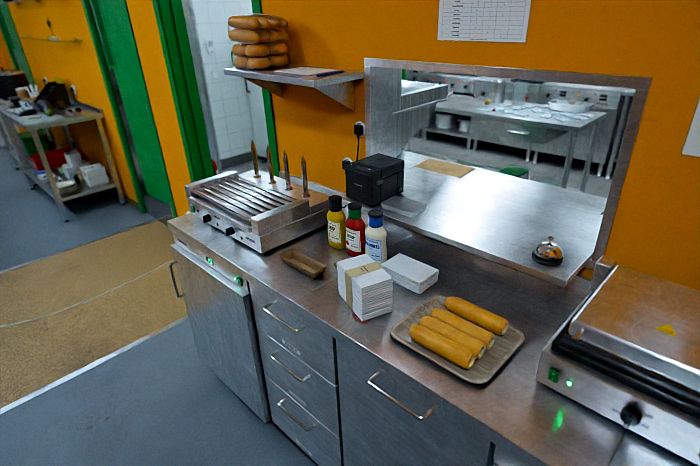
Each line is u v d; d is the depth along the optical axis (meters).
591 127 4.586
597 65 1.140
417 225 1.524
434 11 1.404
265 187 1.896
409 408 1.107
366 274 1.296
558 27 1.172
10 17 5.162
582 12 1.122
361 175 1.647
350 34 1.679
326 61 1.819
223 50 4.902
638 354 0.864
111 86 3.697
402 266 1.471
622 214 1.224
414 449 1.214
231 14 4.842
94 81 3.920
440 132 5.938
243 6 4.913
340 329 1.264
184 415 2.112
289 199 1.782
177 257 1.974
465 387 1.060
